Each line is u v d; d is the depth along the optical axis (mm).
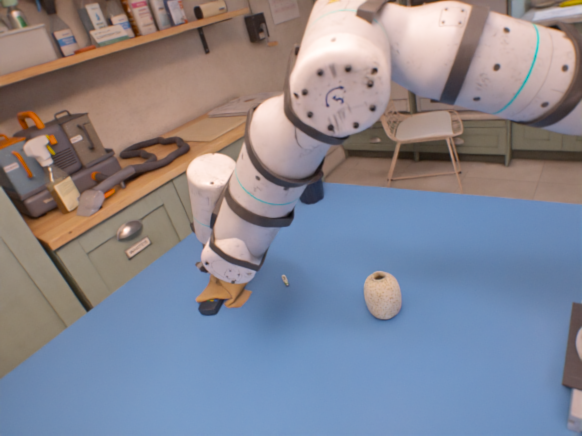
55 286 1167
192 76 2065
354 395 680
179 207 1491
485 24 387
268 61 2510
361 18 379
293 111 395
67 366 922
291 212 602
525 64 389
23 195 1263
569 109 406
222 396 745
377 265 971
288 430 653
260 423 677
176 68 1982
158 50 1890
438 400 635
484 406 608
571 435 540
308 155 451
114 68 1731
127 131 1818
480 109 443
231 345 856
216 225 625
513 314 744
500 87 403
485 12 374
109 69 1714
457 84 403
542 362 646
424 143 2871
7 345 1088
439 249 966
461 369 673
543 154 2554
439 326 764
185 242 1318
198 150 1557
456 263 907
